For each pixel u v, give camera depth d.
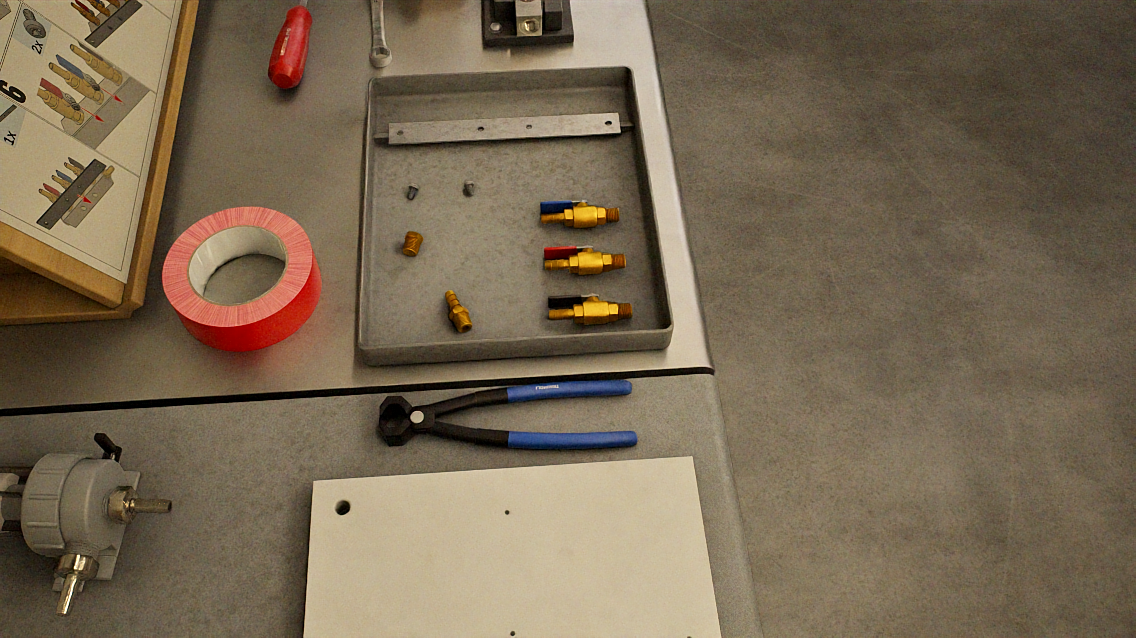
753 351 1.843
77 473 0.657
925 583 1.610
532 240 0.849
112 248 0.796
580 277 0.829
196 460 0.737
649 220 0.856
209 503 0.719
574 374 0.782
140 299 0.787
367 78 0.955
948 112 2.183
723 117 2.165
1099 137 2.149
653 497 0.706
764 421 1.765
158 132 0.881
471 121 0.911
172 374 0.776
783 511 1.674
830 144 2.126
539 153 0.902
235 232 0.812
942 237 1.994
